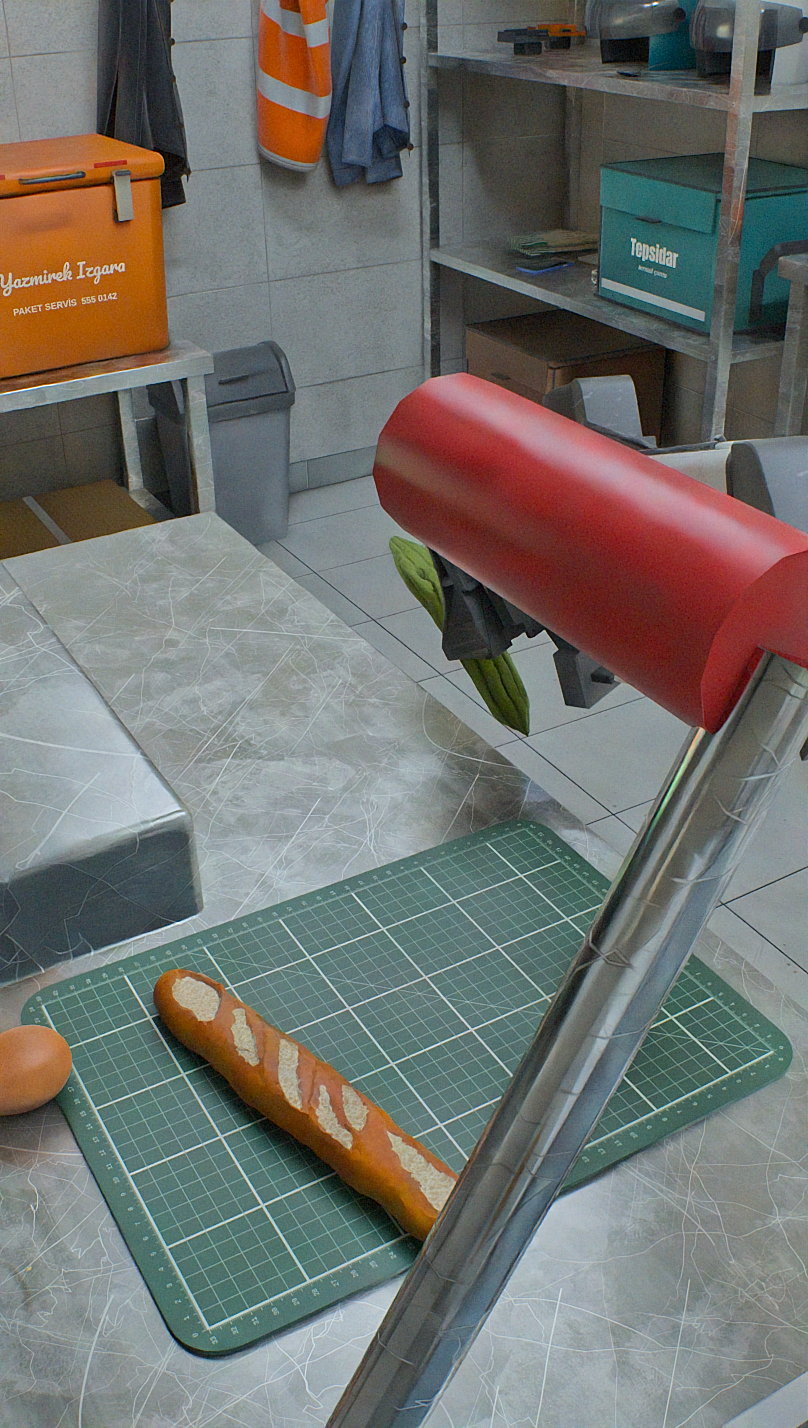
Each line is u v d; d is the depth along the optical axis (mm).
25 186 2562
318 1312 590
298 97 3185
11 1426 543
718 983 764
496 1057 719
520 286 3279
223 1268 608
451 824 908
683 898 176
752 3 2381
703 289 2798
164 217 3260
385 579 3311
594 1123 190
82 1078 711
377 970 780
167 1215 634
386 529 3572
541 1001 756
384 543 3495
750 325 2856
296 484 3793
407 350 3779
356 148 3268
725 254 2627
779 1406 535
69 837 278
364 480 3876
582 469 193
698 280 2803
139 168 2656
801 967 2092
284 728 1017
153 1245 619
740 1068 708
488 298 3833
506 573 202
